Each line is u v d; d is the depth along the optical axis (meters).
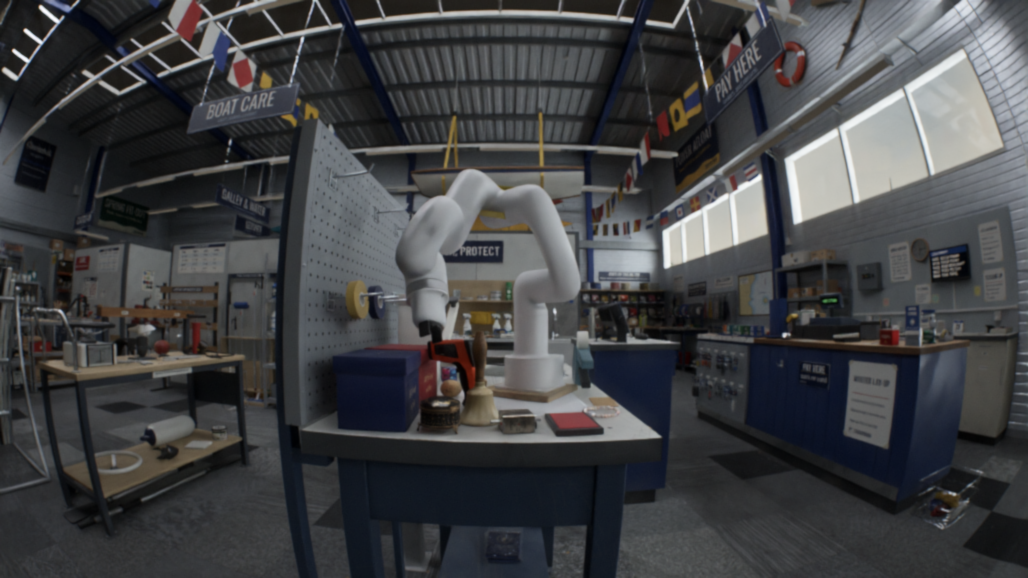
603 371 1.981
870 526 1.202
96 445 1.799
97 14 2.975
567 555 1.479
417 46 6.229
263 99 3.045
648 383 1.976
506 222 0.813
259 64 6.205
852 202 3.587
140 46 4.409
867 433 1.536
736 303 6.438
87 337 1.217
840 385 1.811
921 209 2.522
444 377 1.043
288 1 2.876
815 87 3.862
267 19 4.966
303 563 0.539
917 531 0.965
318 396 0.603
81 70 3.948
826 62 3.515
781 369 2.418
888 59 1.422
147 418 2.726
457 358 0.733
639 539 1.569
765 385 2.601
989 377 1.413
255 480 1.992
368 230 0.847
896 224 2.908
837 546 1.156
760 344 2.703
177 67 5.521
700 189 7.323
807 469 2.018
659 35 5.742
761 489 1.915
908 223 2.728
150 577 0.842
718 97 3.003
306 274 0.570
